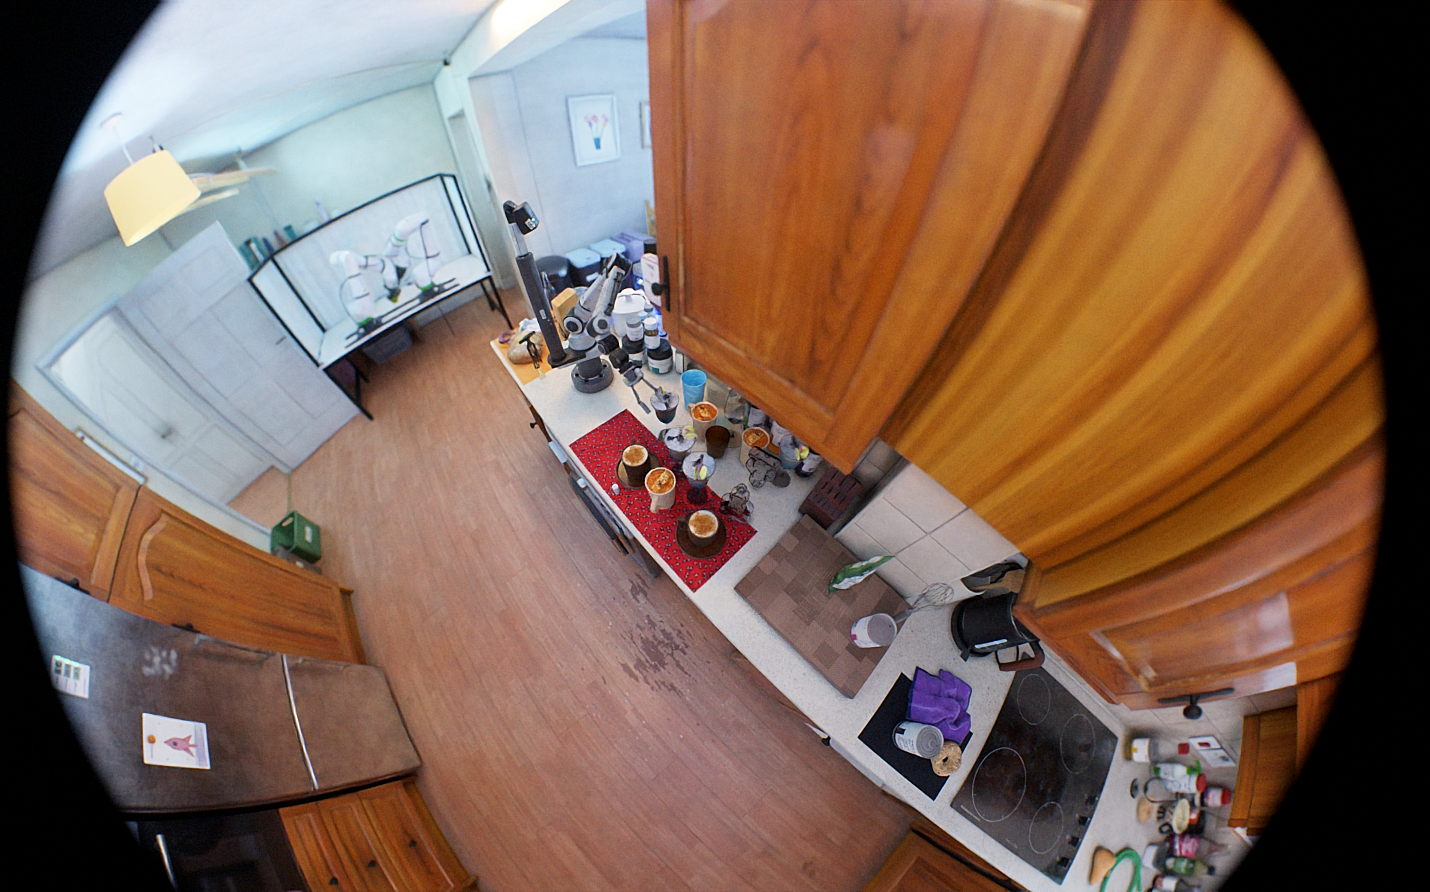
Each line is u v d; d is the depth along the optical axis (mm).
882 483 768
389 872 418
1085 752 421
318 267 1751
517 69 1472
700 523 845
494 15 778
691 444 887
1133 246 151
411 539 1716
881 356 369
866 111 216
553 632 1481
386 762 794
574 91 1832
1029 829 342
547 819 926
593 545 1782
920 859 647
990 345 328
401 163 2046
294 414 1826
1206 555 125
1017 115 134
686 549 887
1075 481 302
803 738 1195
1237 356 97
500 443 2197
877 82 191
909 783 501
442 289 2243
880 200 265
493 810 911
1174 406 170
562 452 1238
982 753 508
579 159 2258
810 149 279
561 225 2588
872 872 752
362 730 813
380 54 786
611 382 1289
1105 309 201
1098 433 257
